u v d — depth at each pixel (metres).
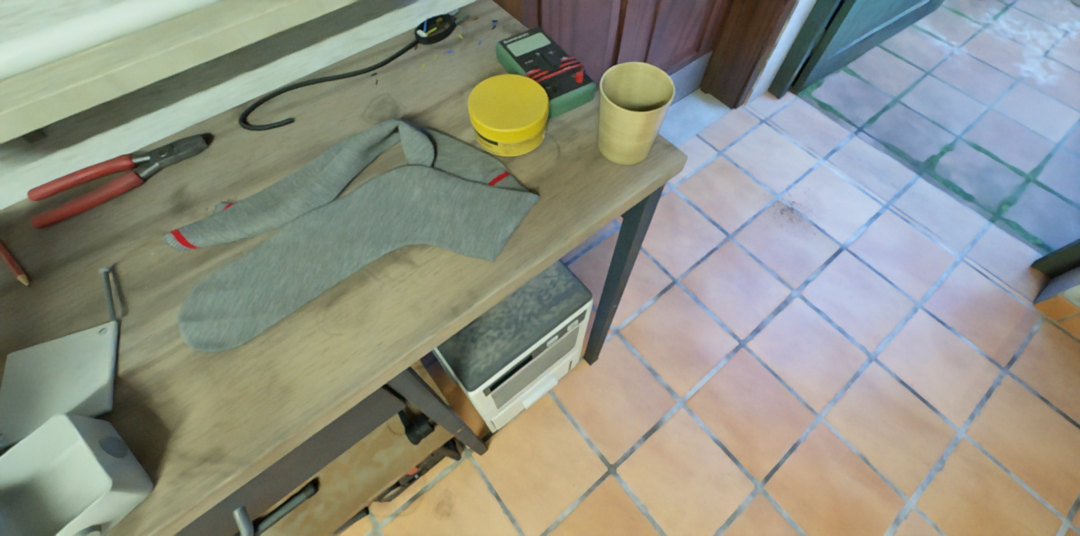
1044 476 1.131
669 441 1.163
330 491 0.728
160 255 0.447
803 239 1.474
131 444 0.361
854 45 1.781
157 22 0.441
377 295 0.428
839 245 1.465
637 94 0.501
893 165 1.636
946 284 1.397
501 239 0.443
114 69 0.396
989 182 1.602
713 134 1.704
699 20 1.461
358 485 0.733
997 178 1.611
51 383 0.378
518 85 0.507
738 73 1.655
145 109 0.506
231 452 0.359
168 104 0.517
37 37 0.399
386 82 0.576
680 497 1.100
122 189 0.477
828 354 1.282
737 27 1.557
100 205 0.476
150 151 0.499
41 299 0.422
